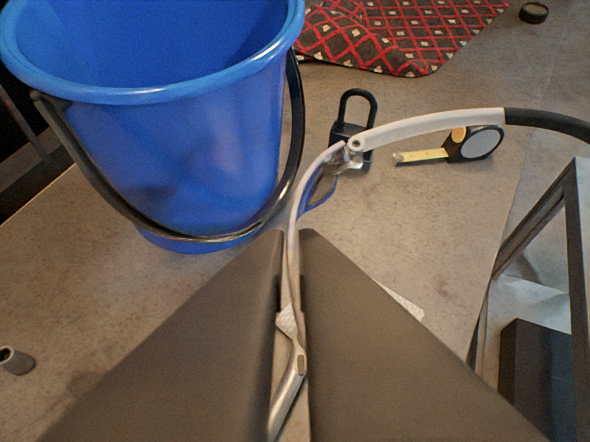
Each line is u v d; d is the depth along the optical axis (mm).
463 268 510
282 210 562
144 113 318
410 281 499
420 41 805
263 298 88
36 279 498
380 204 569
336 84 729
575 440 930
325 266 104
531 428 51
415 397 56
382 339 70
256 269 104
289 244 119
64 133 310
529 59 778
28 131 574
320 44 751
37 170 623
